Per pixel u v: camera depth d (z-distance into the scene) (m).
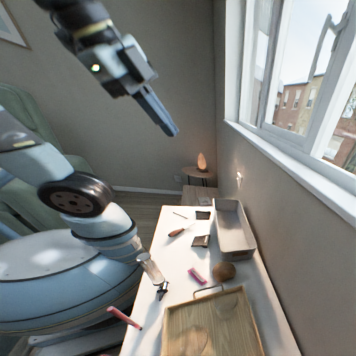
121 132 1.621
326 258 0.319
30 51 1.131
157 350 0.346
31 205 0.949
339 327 0.303
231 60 1.066
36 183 0.395
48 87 1.263
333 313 0.315
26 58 1.143
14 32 1.057
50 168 0.390
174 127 0.320
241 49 1.049
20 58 1.134
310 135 0.496
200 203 1.529
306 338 0.420
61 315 0.525
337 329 0.308
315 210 0.337
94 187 0.472
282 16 0.611
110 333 0.808
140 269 0.735
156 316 0.396
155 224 1.702
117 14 1.168
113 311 0.270
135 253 0.683
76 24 0.183
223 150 1.543
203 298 0.450
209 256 0.604
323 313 0.344
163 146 1.852
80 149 1.585
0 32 1.039
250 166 0.750
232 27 0.967
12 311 0.461
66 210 0.451
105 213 0.524
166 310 0.391
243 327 0.435
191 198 1.586
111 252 0.604
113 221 0.540
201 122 1.841
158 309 0.410
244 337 0.416
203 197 1.643
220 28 1.115
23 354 0.746
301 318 0.435
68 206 0.446
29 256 0.492
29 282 0.474
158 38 1.315
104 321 0.740
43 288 0.488
